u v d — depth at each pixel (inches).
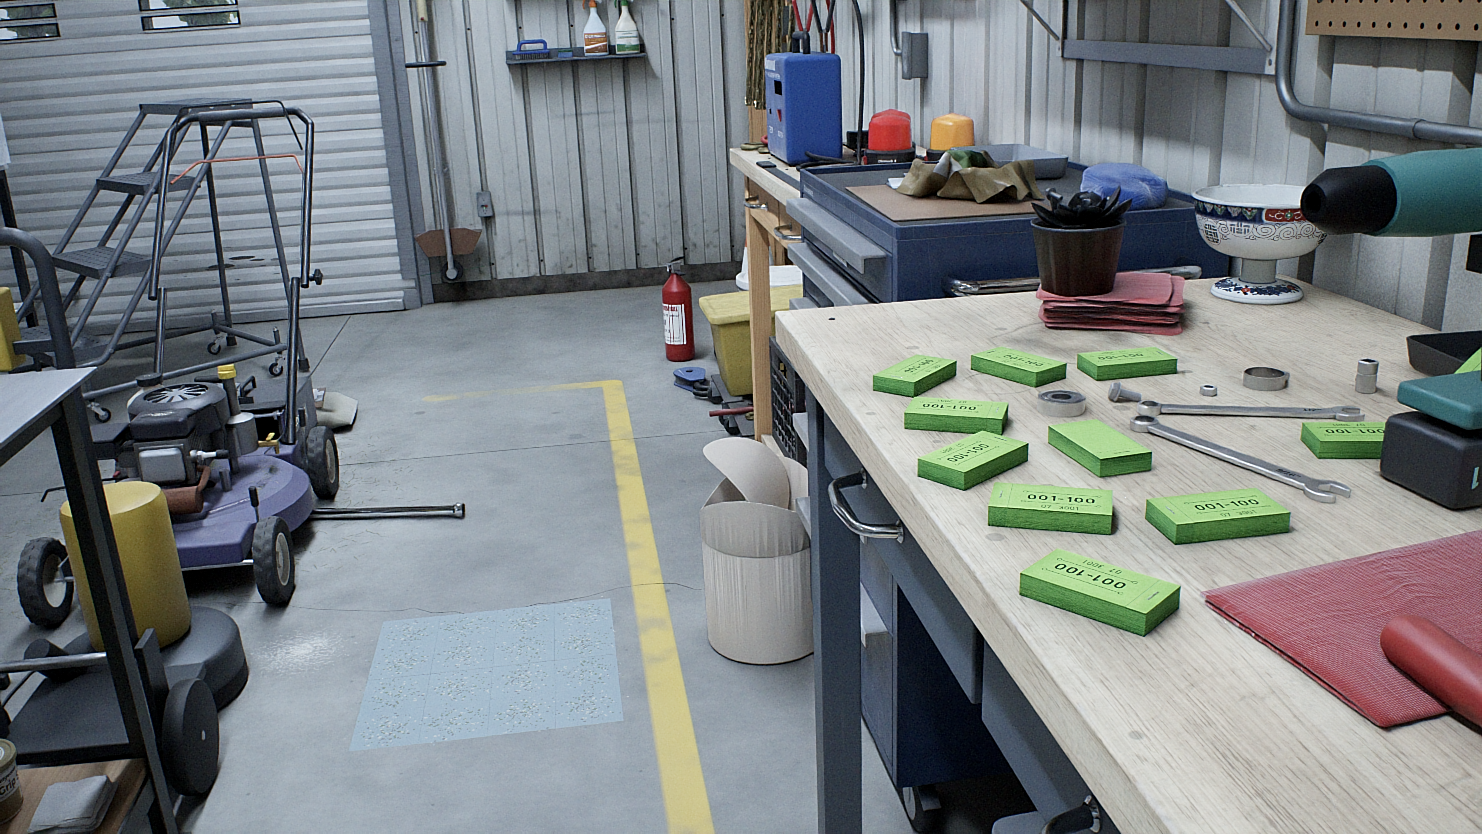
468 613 103.45
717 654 95.16
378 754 83.72
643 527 119.41
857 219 66.44
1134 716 22.84
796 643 93.03
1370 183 27.93
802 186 80.93
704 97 215.85
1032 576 27.38
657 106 215.09
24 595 99.90
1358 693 22.68
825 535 55.40
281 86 202.10
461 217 215.96
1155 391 41.53
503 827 75.55
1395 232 28.64
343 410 152.69
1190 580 28.04
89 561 68.37
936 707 67.79
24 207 201.14
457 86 208.80
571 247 220.68
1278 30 55.22
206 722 80.55
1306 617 25.49
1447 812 19.57
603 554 113.80
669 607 103.07
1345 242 53.12
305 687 92.70
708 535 91.98
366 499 129.54
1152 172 63.88
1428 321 48.53
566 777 80.39
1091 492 31.86
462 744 84.56
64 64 195.53
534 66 209.72
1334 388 41.00
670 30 211.34
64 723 79.72
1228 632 25.66
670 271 172.50
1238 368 43.65
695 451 139.42
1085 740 23.05
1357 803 19.96
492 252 219.51
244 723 88.06
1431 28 44.96
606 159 216.66
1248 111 59.82
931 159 97.58
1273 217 50.17
